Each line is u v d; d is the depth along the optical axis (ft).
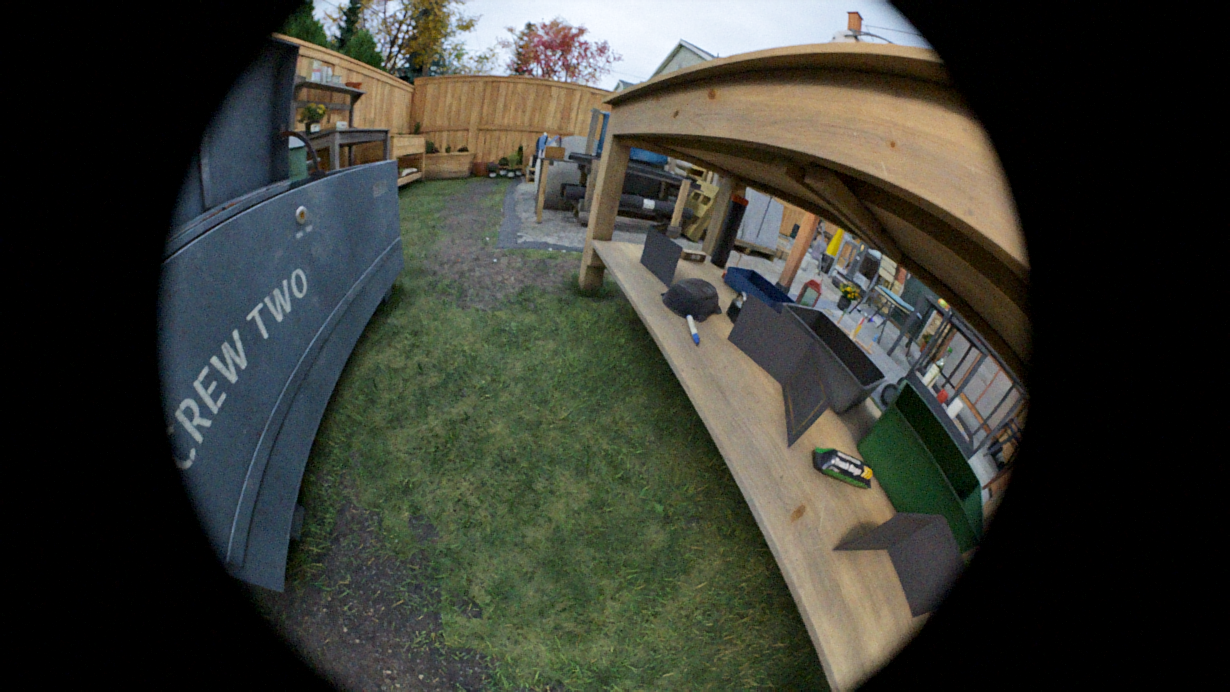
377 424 1.722
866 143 0.472
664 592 1.180
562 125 13.762
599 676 0.691
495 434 1.996
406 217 6.042
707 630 0.939
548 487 1.740
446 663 0.571
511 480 1.713
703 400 1.592
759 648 0.730
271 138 1.204
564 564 1.305
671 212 7.579
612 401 2.516
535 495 1.669
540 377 2.588
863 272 10.854
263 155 1.197
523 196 9.440
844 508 0.958
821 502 1.015
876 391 3.492
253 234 0.596
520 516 1.520
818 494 1.061
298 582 0.484
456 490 1.543
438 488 1.511
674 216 7.515
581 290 3.913
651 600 1.146
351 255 1.821
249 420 0.576
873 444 1.192
